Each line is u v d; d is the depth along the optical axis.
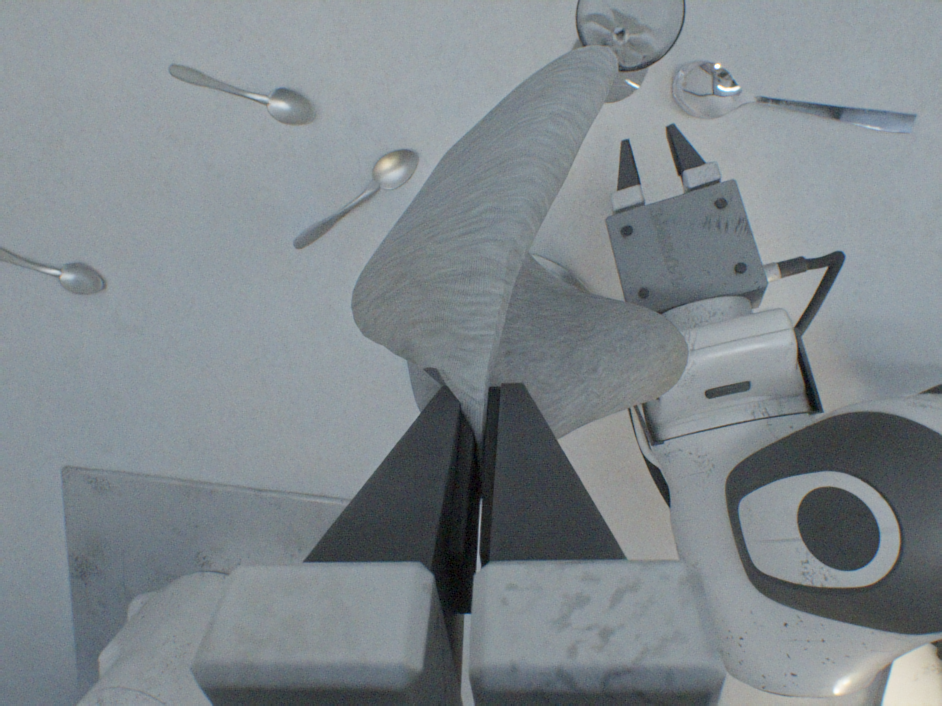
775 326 0.280
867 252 0.499
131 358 0.590
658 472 0.379
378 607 0.054
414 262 0.109
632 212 0.377
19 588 0.662
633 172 0.394
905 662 0.557
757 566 0.278
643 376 0.191
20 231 0.576
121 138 0.547
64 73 0.541
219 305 0.569
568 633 0.051
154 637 0.543
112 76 0.537
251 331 0.571
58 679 0.682
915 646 0.256
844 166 0.488
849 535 0.240
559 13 0.488
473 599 0.056
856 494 0.238
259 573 0.059
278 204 0.544
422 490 0.074
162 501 0.608
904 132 0.474
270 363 0.576
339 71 0.515
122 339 0.587
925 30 0.462
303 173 0.536
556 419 0.127
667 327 0.226
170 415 0.598
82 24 0.530
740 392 0.307
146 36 0.526
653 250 0.368
